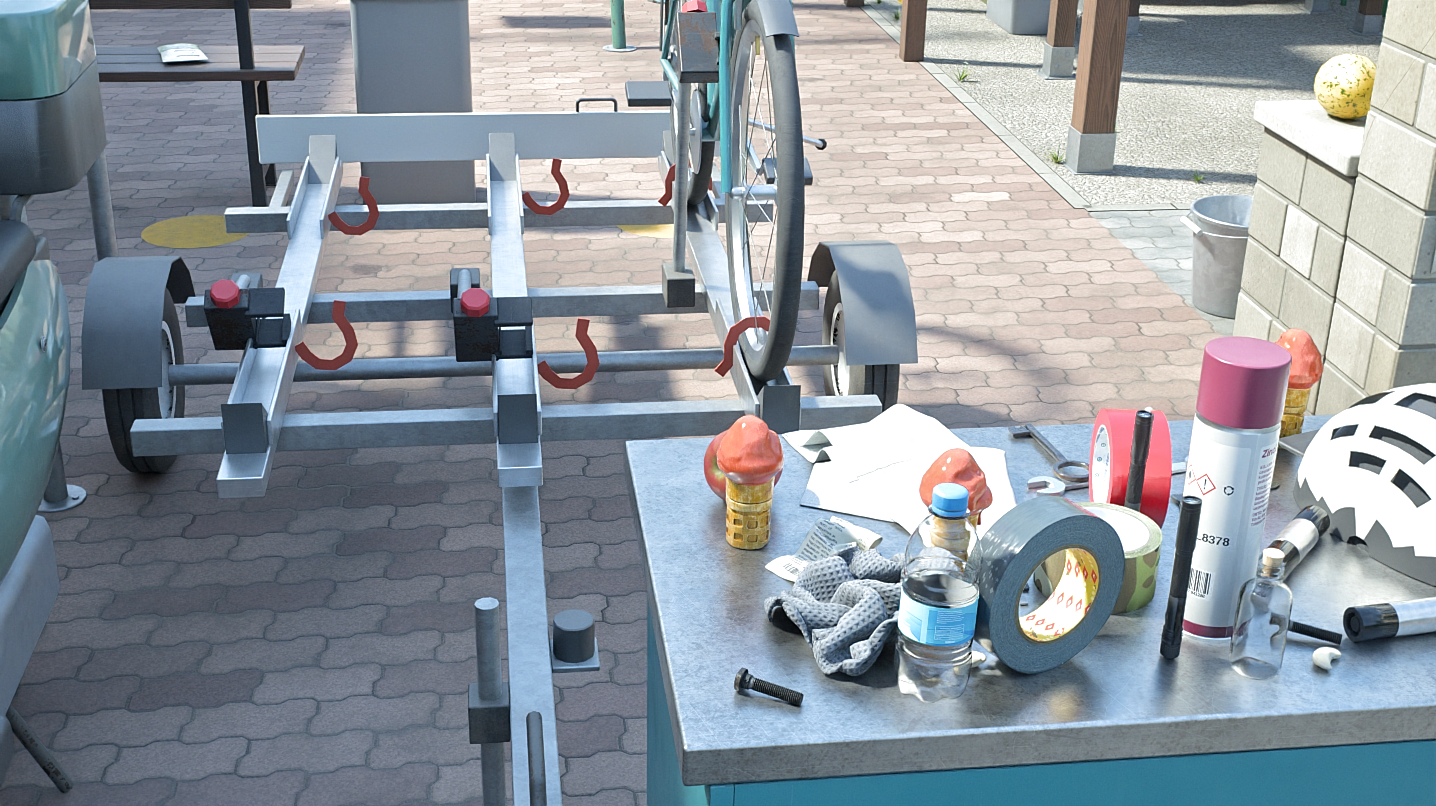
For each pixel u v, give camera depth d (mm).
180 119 6269
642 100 3676
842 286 3559
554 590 3197
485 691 2286
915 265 4941
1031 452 1673
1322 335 3941
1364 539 1493
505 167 4256
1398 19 3566
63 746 2716
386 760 2699
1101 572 1302
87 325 3344
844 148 6092
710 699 1268
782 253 2732
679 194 3455
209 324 3077
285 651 2984
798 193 2703
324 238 3834
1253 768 1286
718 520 1529
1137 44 7845
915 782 1250
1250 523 1316
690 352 3707
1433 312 3587
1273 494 1600
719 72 3011
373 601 3146
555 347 4305
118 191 5440
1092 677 1306
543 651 2414
